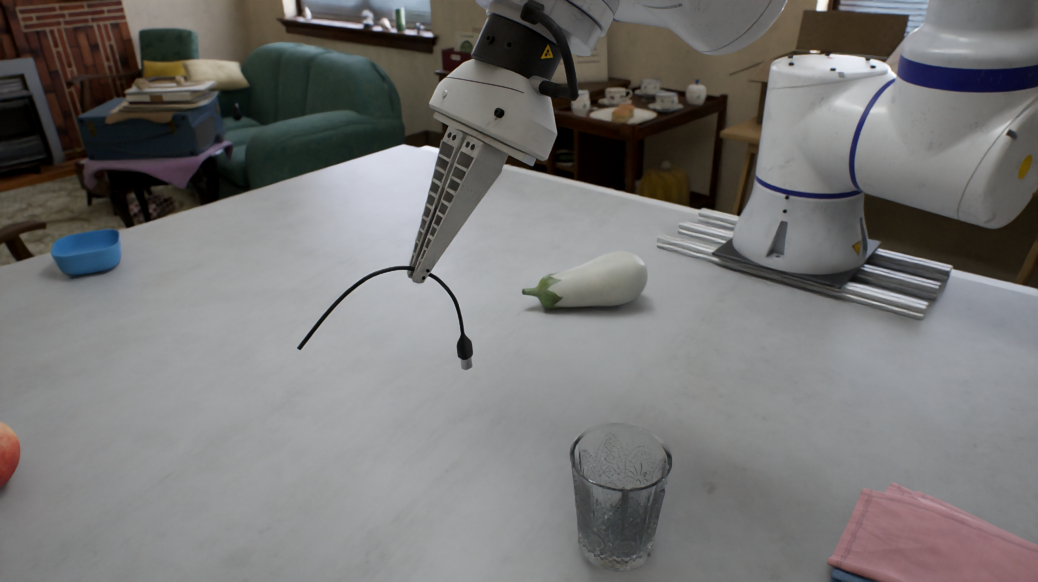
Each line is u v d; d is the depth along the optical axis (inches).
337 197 57.62
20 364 36.28
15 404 33.20
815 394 32.55
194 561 24.72
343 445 30.07
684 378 33.91
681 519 25.96
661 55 126.87
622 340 37.09
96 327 39.51
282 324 39.36
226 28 215.33
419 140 172.17
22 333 39.09
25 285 44.43
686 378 33.91
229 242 49.83
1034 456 28.55
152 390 33.97
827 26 99.27
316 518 26.39
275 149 126.05
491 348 36.67
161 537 25.73
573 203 55.23
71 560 24.88
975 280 42.52
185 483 28.21
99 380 34.83
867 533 24.82
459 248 48.05
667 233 49.57
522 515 26.30
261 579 23.97
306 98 151.56
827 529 25.39
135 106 119.86
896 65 94.15
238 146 145.90
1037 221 97.19
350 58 145.21
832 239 40.58
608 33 132.68
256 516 26.55
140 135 120.29
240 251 48.39
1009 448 29.00
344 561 24.58
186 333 38.71
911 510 25.52
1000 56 30.26
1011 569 23.06
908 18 93.02
